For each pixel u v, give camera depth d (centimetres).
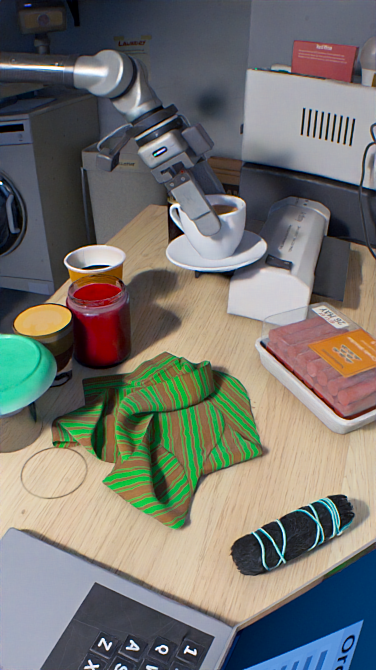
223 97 147.7
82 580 41.5
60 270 194.0
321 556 43.8
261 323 64.4
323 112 66.2
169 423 52.7
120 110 44.3
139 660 37.5
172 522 45.1
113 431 51.7
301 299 58.6
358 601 21.1
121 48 140.1
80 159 172.5
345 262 68.3
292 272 57.2
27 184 156.4
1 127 137.0
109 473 47.8
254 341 62.0
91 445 49.6
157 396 52.9
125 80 40.0
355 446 51.2
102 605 40.2
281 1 73.8
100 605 40.2
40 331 51.1
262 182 82.3
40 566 42.4
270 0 74.3
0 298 101.0
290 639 26.2
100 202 177.4
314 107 66.1
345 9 71.1
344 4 70.6
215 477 49.3
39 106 140.5
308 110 67.1
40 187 157.5
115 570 43.8
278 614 30.3
